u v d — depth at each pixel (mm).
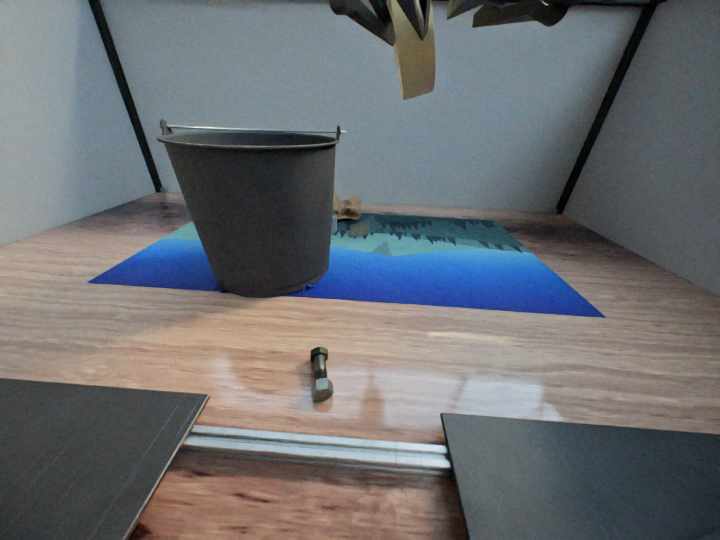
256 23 783
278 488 240
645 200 700
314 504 231
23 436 246
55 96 700
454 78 822
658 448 258
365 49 799
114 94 858
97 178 821
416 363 368
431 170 965
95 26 788
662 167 664
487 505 215
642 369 374
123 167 905
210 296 482
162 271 547
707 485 233
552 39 762
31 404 272
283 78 848
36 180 671
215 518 221
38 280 504
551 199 993
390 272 578
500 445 255
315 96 868
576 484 230
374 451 255
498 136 896
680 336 436
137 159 957
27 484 216
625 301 518
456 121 881
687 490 229
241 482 243
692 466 246
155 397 284
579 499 221
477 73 812
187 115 919
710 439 268
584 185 902
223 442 254
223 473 248
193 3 768
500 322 450
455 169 958
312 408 306
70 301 455
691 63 617
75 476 221
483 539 198
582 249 726
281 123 915
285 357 368
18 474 221
